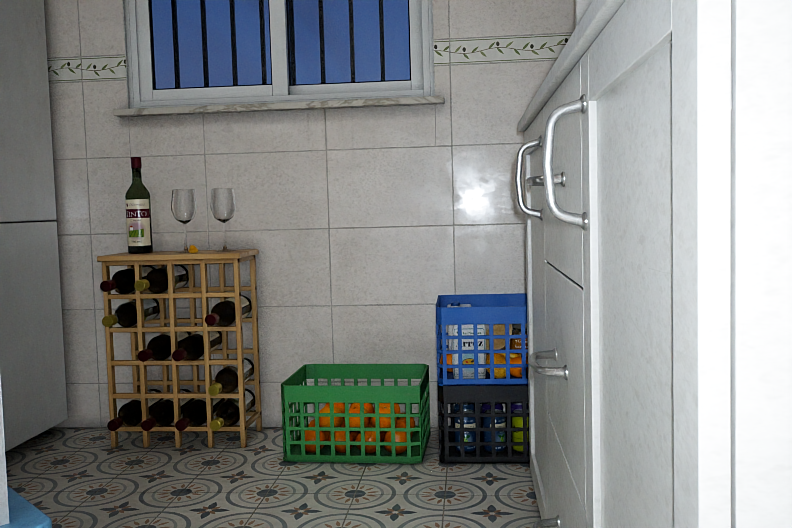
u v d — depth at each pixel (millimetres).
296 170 2462
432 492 1916
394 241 2446
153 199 2514
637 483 644
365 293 2467
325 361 2495
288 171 2464
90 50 2501
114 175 2522
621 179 683
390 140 2425
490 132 2393
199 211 2502
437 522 1735
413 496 1893
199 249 2510
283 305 2496
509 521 1730
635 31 579
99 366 2571
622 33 627
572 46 835
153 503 1897
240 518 1789
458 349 2094
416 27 2448
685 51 448
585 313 862
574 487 992
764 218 425
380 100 2372
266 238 2486
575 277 938
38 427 2393
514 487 1934
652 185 568
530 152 1611
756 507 436
